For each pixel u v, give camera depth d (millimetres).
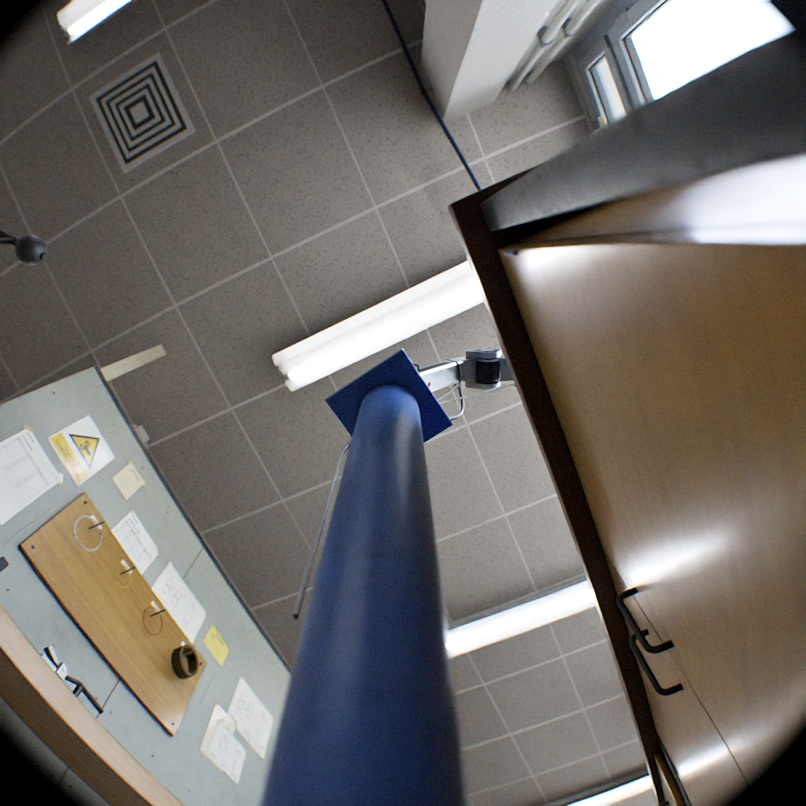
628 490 514
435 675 255
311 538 2771
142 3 1973
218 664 1844
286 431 2582
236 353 2460
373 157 2199
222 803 1484
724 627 361
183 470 2647
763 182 289
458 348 2457
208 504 2707
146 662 1482
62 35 1994
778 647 270
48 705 903
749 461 242
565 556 2815
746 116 149
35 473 1389
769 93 133
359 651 252
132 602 1546
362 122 2155
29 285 2347
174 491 2682
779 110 132
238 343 2445
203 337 2435
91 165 2186
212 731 1629
